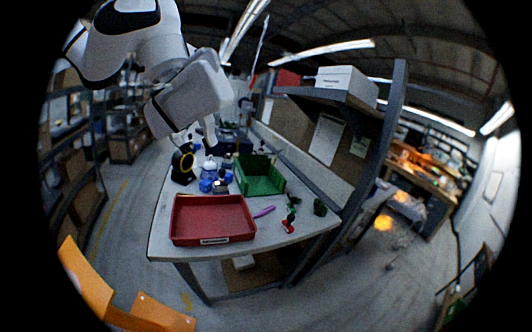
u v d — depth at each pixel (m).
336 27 2.625
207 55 0.138
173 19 0.118
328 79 0.437
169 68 0.145
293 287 0.884
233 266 0.824
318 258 0.723
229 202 0.495
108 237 0.559
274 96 1.333
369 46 1.914
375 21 1.732
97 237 0.452
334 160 0.721
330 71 0.426
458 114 2.024
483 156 1.032
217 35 3.390
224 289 0.747
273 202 0.578
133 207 1.044
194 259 0.275
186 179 0.523
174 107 0.173
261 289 0.716
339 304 0.720
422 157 2.262
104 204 0.799
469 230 0.813
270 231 0.431
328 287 0.895
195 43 5.153
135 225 0.881
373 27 1.904
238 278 0.744
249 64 7.923
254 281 0.752
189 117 0.174
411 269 0.937
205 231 0.357
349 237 1.453
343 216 0.618
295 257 1.191
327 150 0.764
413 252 1.205
